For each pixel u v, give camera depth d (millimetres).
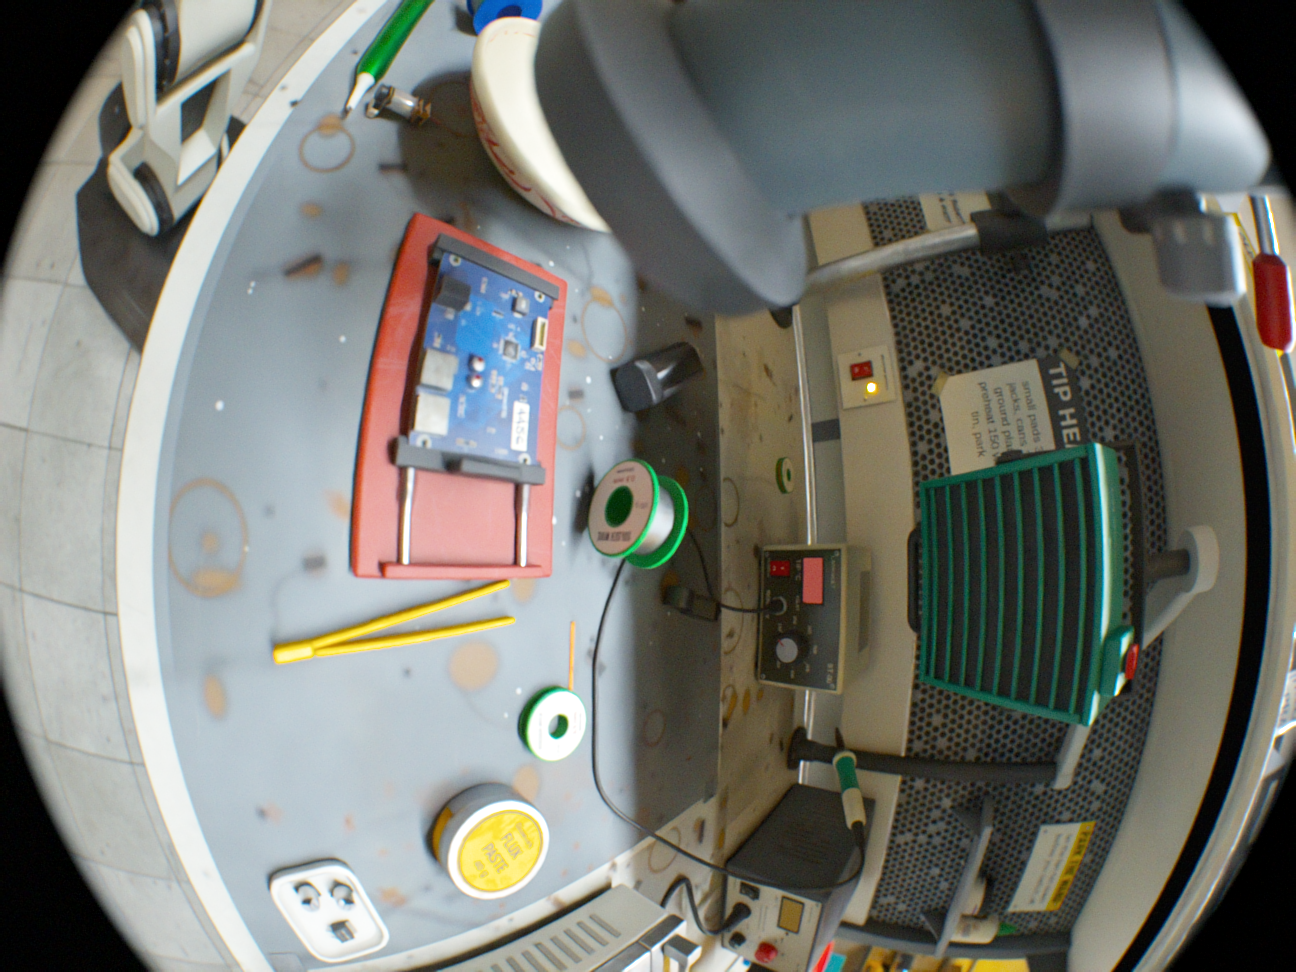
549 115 54
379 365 147
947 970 1274
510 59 168
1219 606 94
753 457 423
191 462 85
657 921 174
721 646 347
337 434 138
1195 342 122
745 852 331
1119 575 122
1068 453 141
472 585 182
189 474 85
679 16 51
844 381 495
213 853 50
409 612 150
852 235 499
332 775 111
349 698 127
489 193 200
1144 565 120
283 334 118
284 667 108
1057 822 224
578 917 173
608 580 251
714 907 307
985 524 200
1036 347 339
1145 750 163
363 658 136
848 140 53
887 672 417
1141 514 125
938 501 243
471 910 138
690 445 332
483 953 133
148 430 69
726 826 333
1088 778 215
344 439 140
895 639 418
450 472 156
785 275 87
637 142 52
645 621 272
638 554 240
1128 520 247
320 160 119
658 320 315
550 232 236
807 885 266
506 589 196
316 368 130
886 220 478
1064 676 130
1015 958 153
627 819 225
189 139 175
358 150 135
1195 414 141
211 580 89
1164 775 108
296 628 115
